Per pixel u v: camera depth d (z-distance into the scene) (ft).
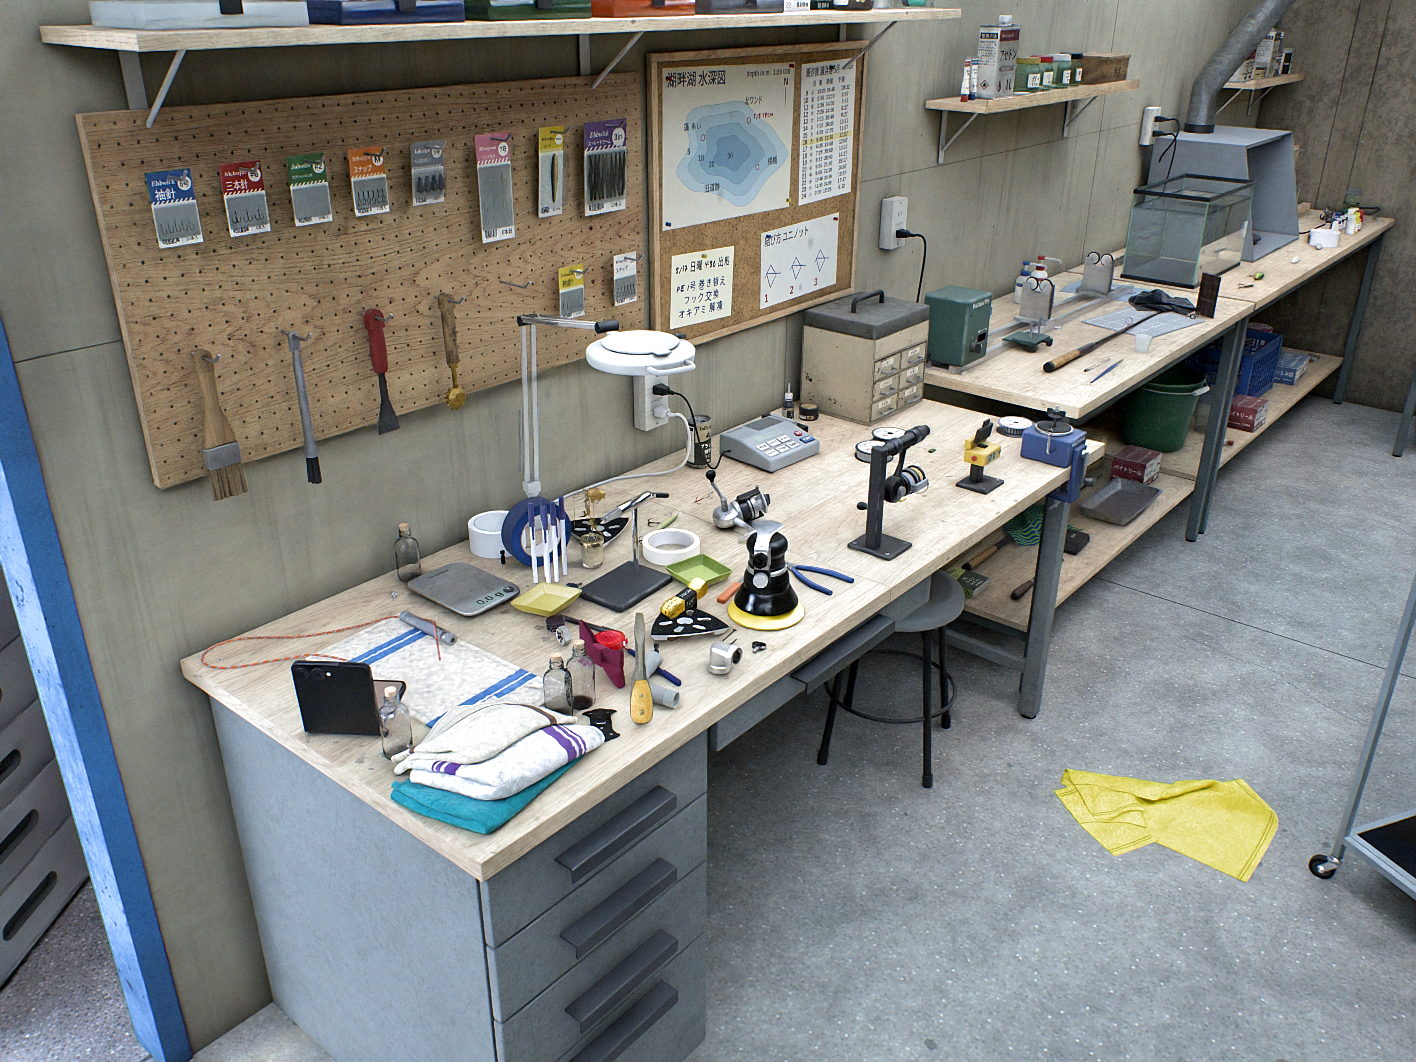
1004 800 8.699
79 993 6.983
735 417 8.881
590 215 7.045
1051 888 7.863
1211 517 13.307
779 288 8.770
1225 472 14.525
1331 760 9.182
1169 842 8.282
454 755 4.772
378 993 5.744
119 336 5.158
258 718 5.414
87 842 5.979
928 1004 6.967
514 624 6.154
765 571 6.006
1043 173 11.770
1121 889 7.861
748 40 7.802
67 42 4.464
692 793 5.673
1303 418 16.340
